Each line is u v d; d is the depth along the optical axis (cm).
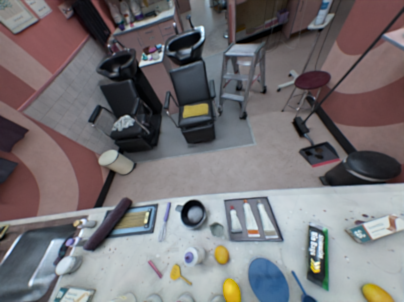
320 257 52.8
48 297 72.1
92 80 220.3
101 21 252.8
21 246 93.9
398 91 114.0
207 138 196.8
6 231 97.7
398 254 53.9
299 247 59.0
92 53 232.2
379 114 127.1
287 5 293.9
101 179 202.6
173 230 72.7
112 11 285.1
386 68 119.3
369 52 129.5
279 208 66.9
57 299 68.3
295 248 59.1
